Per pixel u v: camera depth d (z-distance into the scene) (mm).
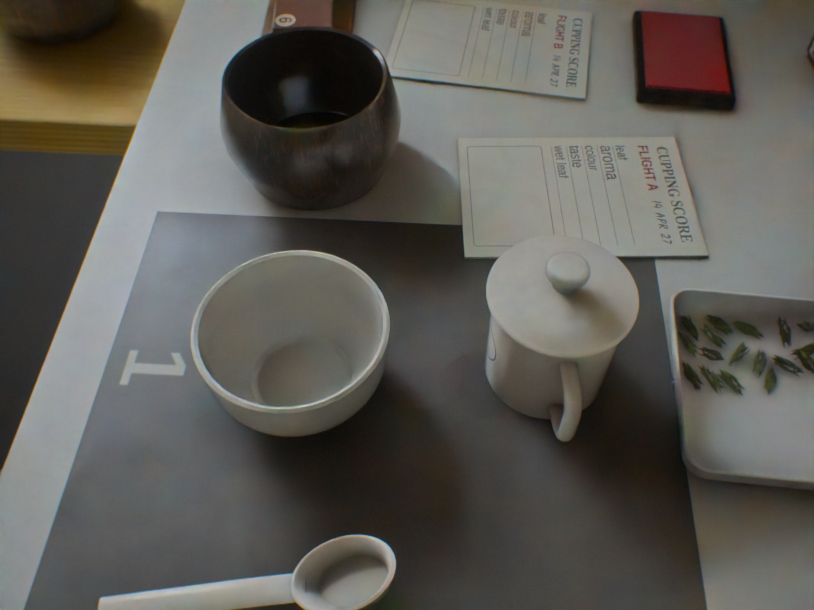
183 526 391
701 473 393
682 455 403
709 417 423
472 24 626
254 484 404
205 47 613
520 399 415
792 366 435
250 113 535
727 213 512
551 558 382
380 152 485
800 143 551
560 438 390
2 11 644
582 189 522
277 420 371
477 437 419
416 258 490
